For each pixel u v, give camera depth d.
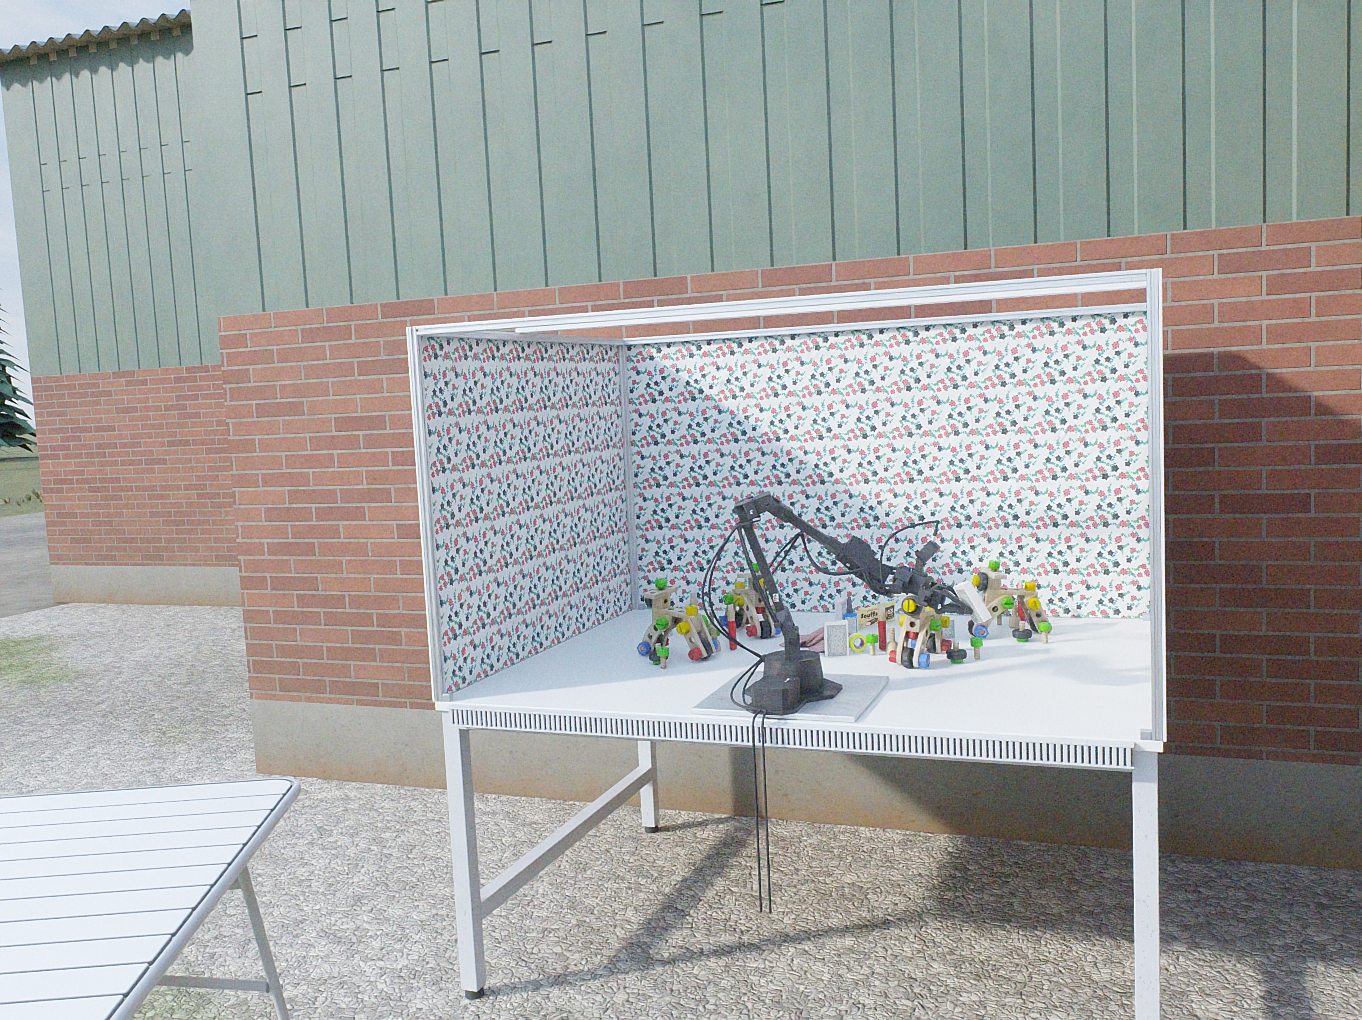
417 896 3.503
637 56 3.871
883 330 3.516
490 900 2.933
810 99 3.682
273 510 4.608
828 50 3.653
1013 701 2.564
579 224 4.010
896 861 3.585
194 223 8.718
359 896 3.523
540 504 3.310
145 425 9.086
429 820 4.139
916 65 3.562
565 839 3.311
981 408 3.440
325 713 4.623
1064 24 3.397
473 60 4.087
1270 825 3.429
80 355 9.257
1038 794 3.660
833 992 2.829
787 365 3.632
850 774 3.873
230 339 4.593
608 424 3.732
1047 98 3.441
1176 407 3.399
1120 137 3.382
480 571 3.009
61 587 9.590
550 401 3.371
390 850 3.877
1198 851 3.508
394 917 3.366
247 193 4.490
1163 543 2.199
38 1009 1.409
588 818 3.447
